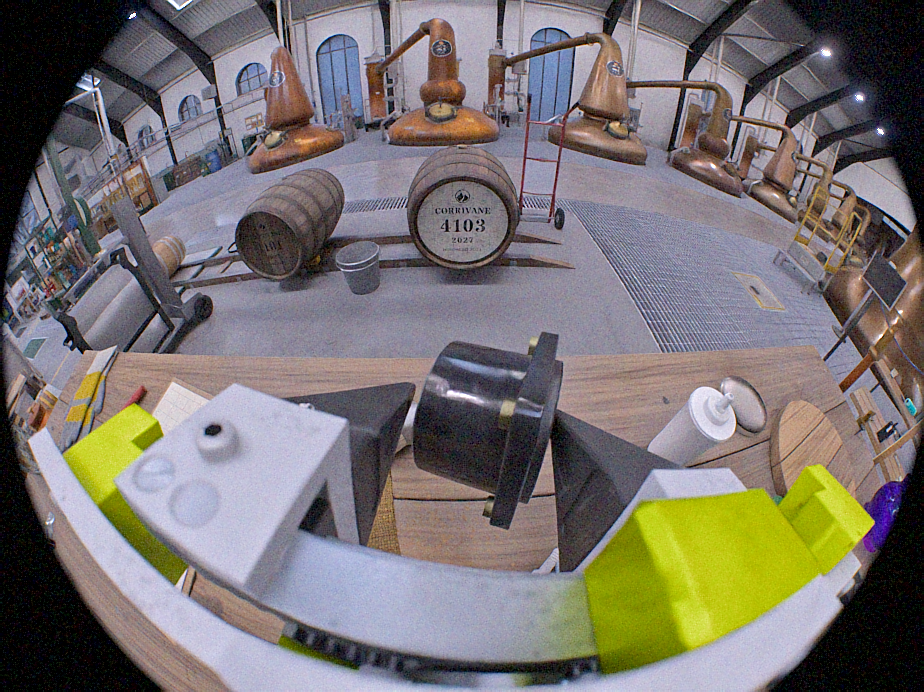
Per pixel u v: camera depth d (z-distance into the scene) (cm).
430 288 187.5
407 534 22.2
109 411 25.2
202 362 34.4
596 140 516.5
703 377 33.4
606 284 194.9
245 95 687.2
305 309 174.6
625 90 466.1
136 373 31.5
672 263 228.3
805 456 20.3
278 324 165.3
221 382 32.2
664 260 230.3
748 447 25.5
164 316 133.3
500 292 185.2
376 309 173.8
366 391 8.1
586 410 30.9
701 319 173.5
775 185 553.6
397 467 26.6
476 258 177.0
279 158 501.2
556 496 7.5
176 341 153.8
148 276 122.8
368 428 5.5
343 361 35.5
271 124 482.8
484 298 180.9
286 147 498.5
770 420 27.3
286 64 405.0
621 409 30.8
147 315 118.3
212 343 153.2
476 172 138.1
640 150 521.0
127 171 466.1
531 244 229.2
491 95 742.7
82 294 176.0
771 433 25.6
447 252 173.4
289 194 153.5
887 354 97.9
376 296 182.3
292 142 502.9
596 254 223.4
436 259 174.3
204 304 165.1
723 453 25.4
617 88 458.6
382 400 7.6
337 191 200.1
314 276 200.0
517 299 180.7
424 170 154.6
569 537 5.9
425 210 152.7
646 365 35.1
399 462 27.0
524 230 246.5
